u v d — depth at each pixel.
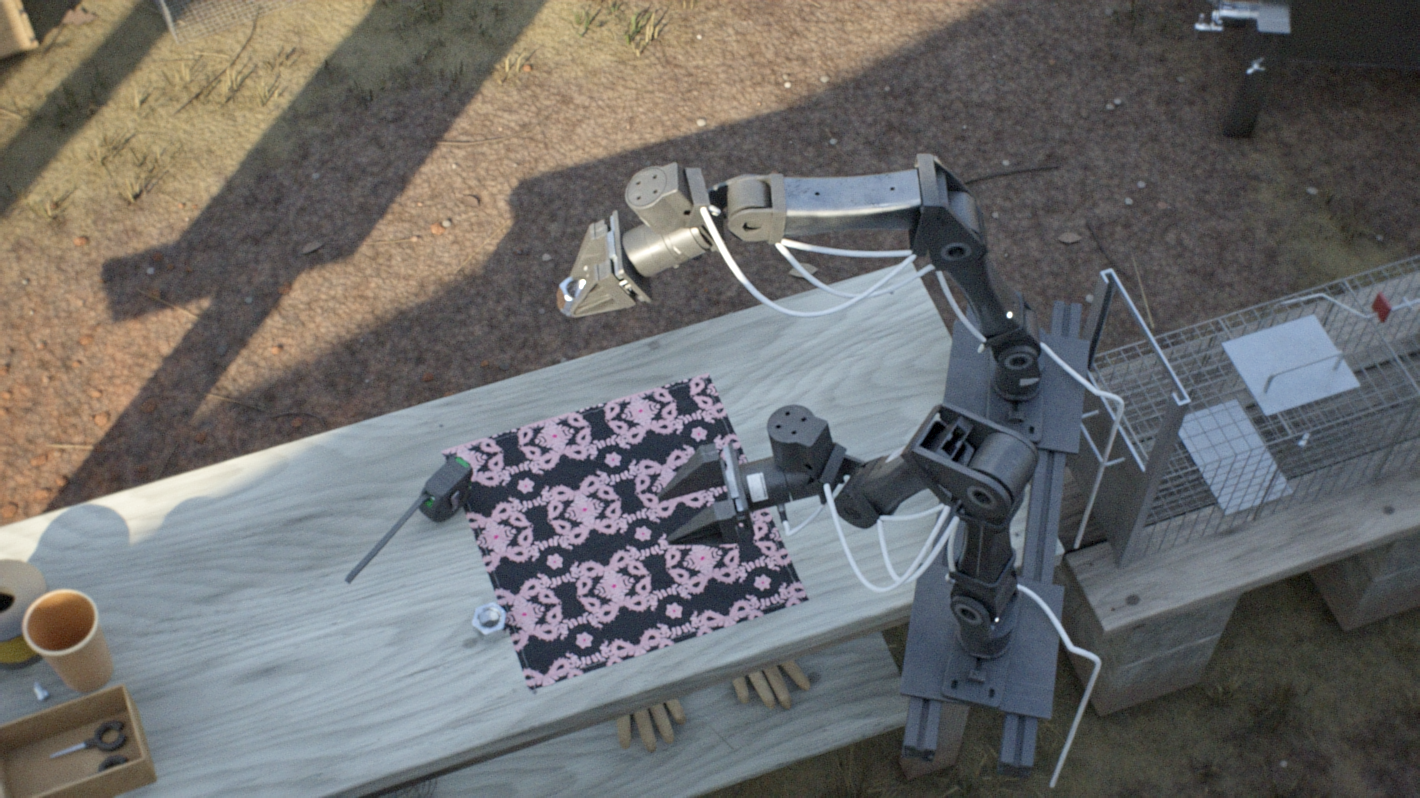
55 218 4.033
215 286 3.944
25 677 2.558
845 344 2.857
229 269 3.968
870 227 2.412
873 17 4.363
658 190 2.367
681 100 4.225
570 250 4.004
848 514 2.452
